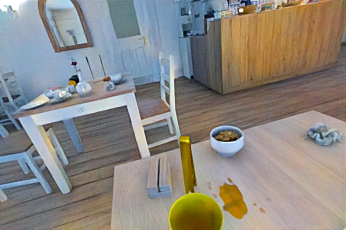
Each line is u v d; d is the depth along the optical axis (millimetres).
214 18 2866
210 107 2580
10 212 1402
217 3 2961
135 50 4033
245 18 2564
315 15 2831
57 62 3727
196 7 3174
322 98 2301
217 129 519
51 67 3734
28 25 3377
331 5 2835
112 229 349
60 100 1205
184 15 3774
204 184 413
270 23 2690
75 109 1253
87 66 3899
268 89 2852
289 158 445
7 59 3494
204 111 2491
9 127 3111
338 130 512
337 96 2287
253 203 353
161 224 343
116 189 440
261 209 338
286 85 2887
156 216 359
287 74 3117
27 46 3495
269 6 2608
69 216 1285
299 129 544
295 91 2624
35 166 1409
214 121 2195
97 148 2052
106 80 1638
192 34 3868
